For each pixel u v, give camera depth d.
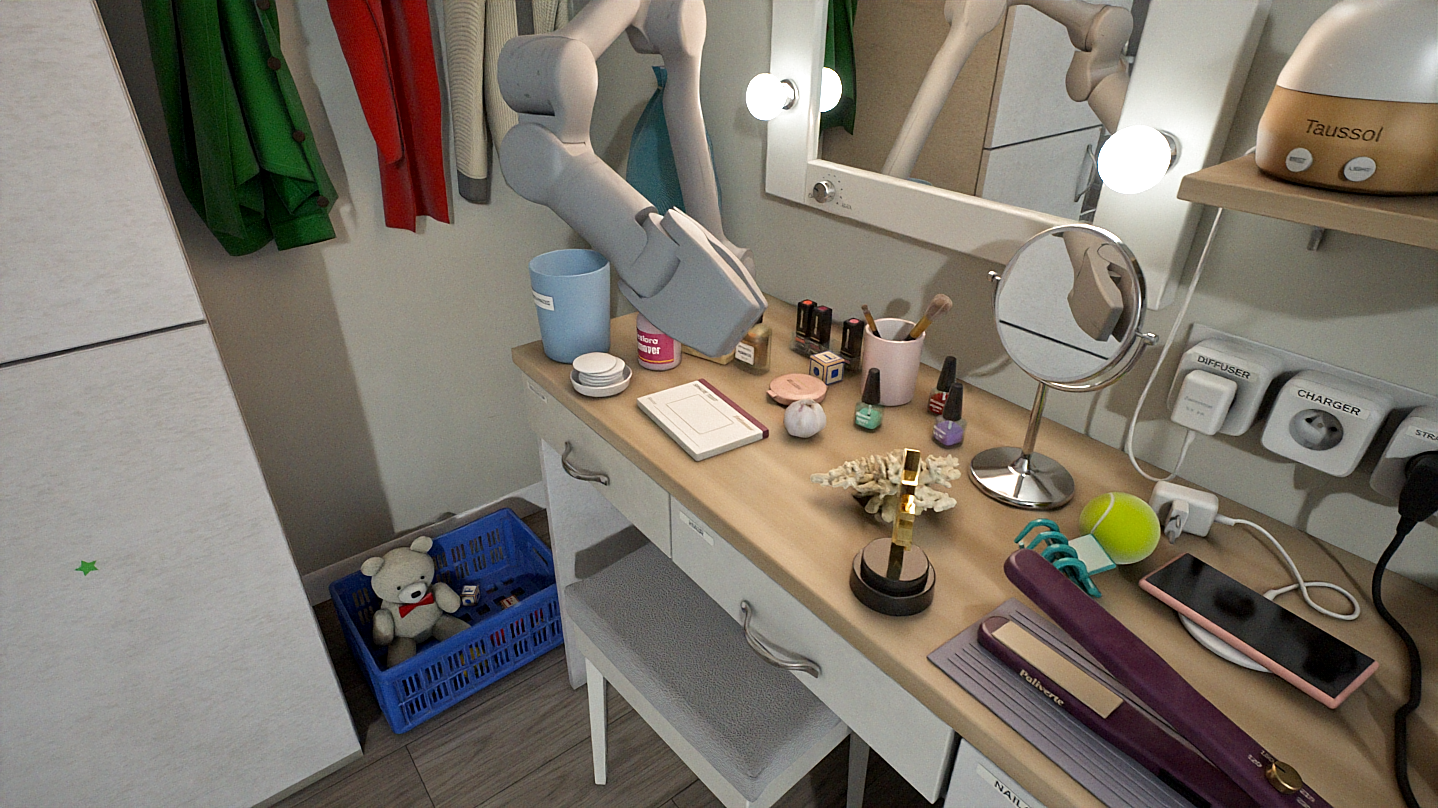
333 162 1.387
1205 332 0.768
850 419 0.943
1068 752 0.537
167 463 0.933
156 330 0.881
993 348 0.984
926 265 1.029
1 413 0.813
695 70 0.856
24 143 0.740
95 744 1.017
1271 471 0.764
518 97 0.667
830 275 1.182
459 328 1.671
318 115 1.343
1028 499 0.783
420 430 1.712
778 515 0.778
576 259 1.104
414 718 1.421
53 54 0.728
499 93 1.396
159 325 0.870
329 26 1.300
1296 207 0.517
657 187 1.317
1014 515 0.776
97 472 0.891
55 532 0.889
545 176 0.667
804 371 1.057
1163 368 0.818
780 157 1.140
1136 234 0.764
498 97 1.399
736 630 1.035
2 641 0.900
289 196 1.265
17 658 0.917
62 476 0.871
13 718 0.941
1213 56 0.666
